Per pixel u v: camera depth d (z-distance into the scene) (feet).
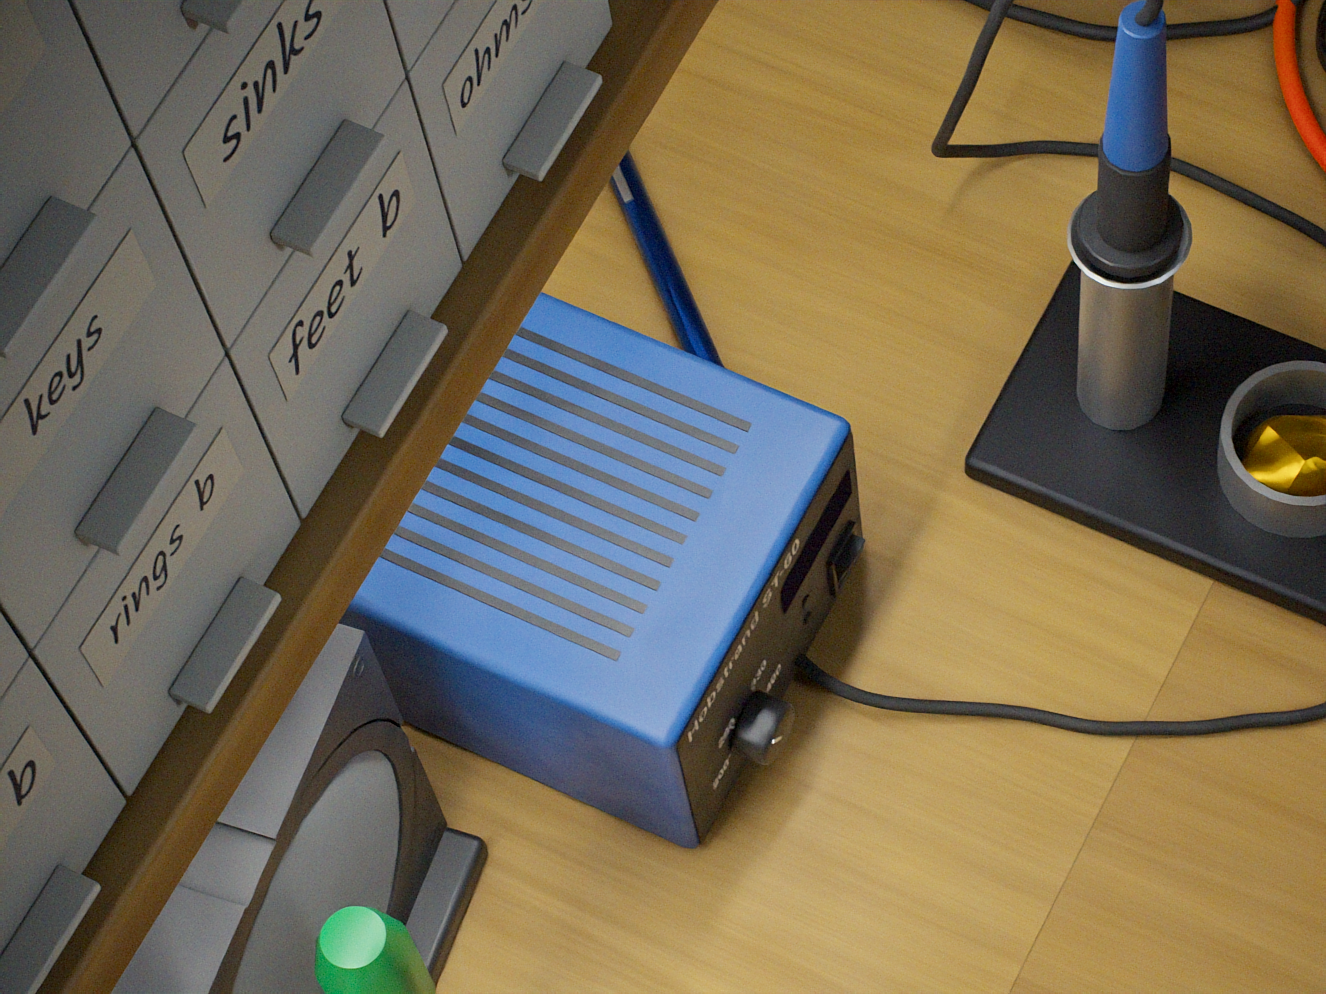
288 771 2.805
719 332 3.536
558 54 2.284
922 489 3.443
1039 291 3.536
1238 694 3.326
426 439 2.256
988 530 3.419
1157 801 3.282
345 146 2.002
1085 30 3.632
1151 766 3.298
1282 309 3.511
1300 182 3.576
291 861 2.848
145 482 1.911
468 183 2.228
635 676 3.051
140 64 1.757
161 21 1.760
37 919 2.048
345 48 1.975
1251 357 3.443
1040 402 3.435
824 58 3.677
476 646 3.073
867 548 3.418
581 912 3.266
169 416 1.929
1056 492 3.390
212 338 1.966
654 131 3.649
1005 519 3.423
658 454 3.148
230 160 1.894
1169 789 3.287
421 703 3.257
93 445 1.881
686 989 3.226
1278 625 3.356
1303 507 3.292
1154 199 3.041
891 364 3.508
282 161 1.957
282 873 2.834
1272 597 3.345
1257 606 3.366
